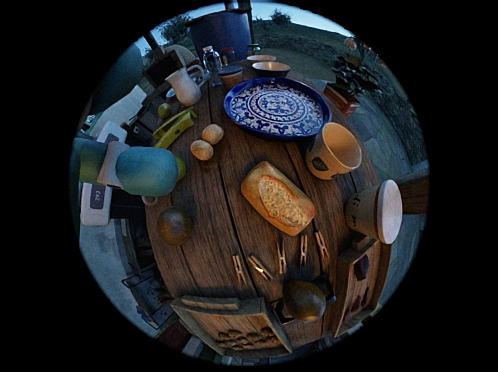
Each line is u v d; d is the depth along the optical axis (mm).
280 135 165
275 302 124
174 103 317
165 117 276
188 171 214
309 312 56
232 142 215
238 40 251
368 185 154
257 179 149
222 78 221
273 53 2147
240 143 212
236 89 231
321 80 1357
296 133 191
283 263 143
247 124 208
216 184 198
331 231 151
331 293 87
